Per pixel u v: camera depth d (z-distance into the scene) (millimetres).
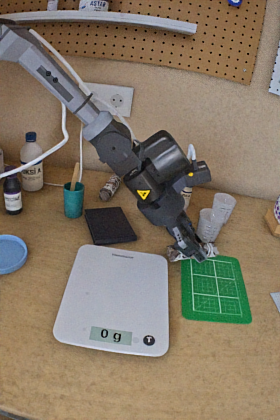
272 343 406
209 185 878
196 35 616
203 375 351
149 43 636
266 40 617
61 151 838
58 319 381
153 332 390
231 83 700
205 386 335
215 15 579
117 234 576
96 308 412
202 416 293
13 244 517
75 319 387
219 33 606
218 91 716
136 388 324
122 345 363
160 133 432
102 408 291
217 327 430
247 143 793
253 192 881
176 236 481
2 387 282
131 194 756
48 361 335
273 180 853
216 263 566
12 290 427
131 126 788
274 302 489
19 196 584
